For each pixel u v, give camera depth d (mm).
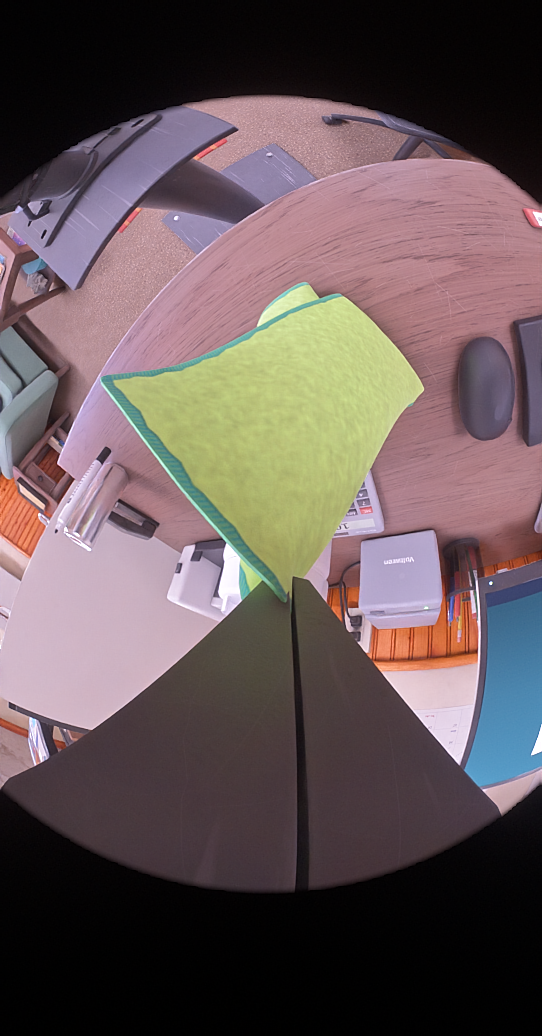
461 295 104
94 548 501
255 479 72
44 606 356
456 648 359
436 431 212
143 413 63
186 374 86
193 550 537
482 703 134
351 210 81
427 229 73
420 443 230
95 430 315
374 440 109
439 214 56
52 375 871
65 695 303
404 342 156
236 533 57
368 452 104
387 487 295
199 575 531
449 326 130
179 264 603
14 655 246
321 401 94
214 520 55
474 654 315
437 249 83
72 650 372
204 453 68
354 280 128
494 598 195
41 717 233
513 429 172
